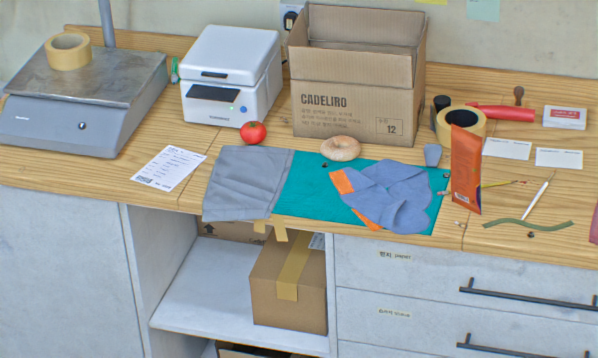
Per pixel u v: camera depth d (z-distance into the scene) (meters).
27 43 3.178
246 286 2.944
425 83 2.877
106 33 2.891
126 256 2.727
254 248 3.061
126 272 2.756
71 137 2.685
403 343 2.640
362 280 2.566
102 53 2.869
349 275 2.568
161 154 2.697
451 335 2.586
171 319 2.858
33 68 2.828
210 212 2.527
